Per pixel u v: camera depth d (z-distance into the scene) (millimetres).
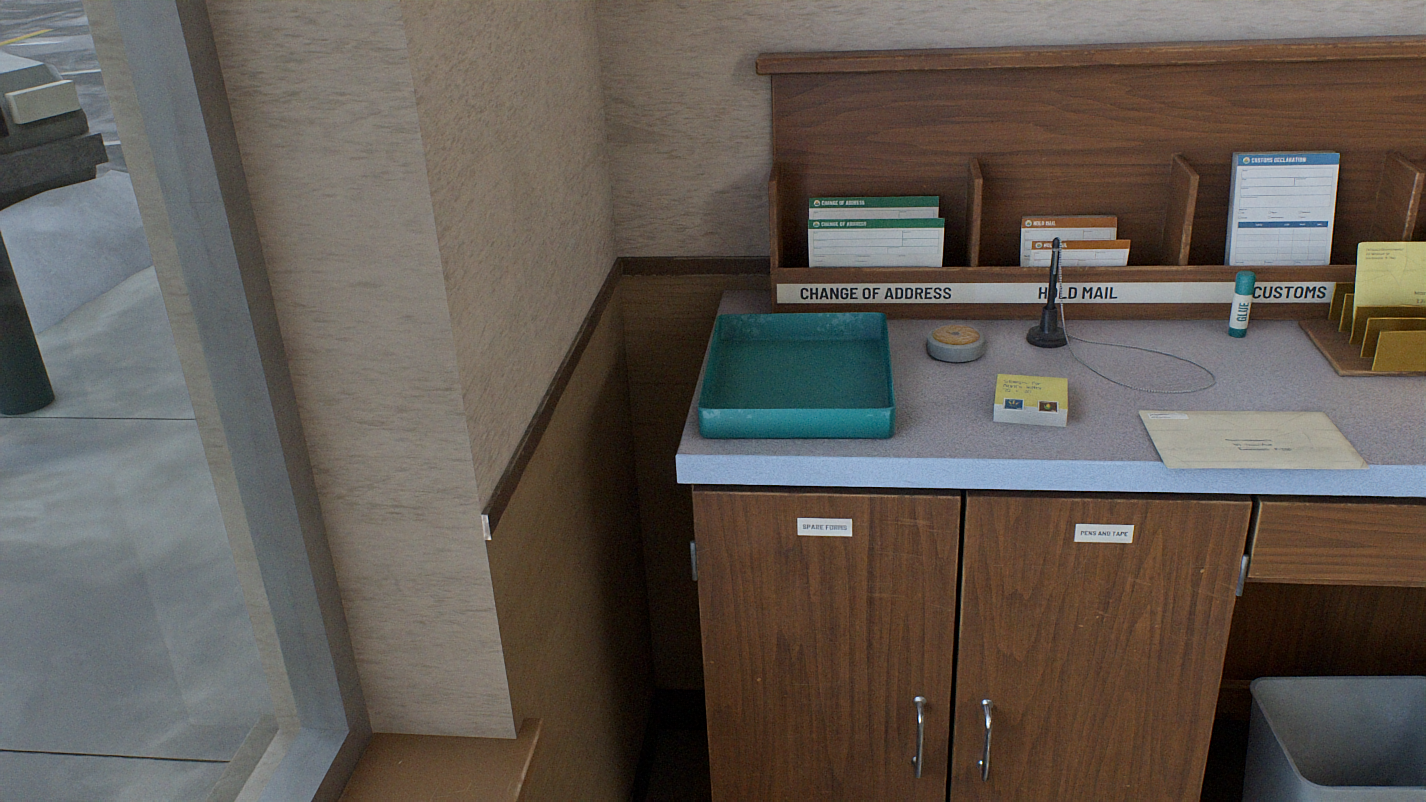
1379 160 1779
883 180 1882
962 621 1600
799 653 1657
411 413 1251
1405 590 2098
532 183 1489
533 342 1500
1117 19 1746
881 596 1598
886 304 1845
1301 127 1771
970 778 1721
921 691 1661
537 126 1510
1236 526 1487
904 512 1536
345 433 1272
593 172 1824
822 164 1882
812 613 1624
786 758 1746
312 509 1300
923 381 1662
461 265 1229
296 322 1219
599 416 1880
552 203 1586
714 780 1782
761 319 1793
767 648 1660
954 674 1779
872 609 1609
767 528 1571
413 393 1240
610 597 1974
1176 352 1703
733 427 1530
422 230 1157
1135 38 1755
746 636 1655
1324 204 1775
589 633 1823
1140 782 1687
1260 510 1474
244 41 1094
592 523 1837
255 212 1169
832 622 1627
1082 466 1446
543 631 1559
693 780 2322
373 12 1068
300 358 1237
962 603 1588
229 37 1094
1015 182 1859
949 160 1856
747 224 1954
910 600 1595
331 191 1150
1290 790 1817
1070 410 1564
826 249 1819
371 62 1088
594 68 1825
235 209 1135
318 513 1314
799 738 1726
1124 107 1789
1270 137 1783
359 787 1381
